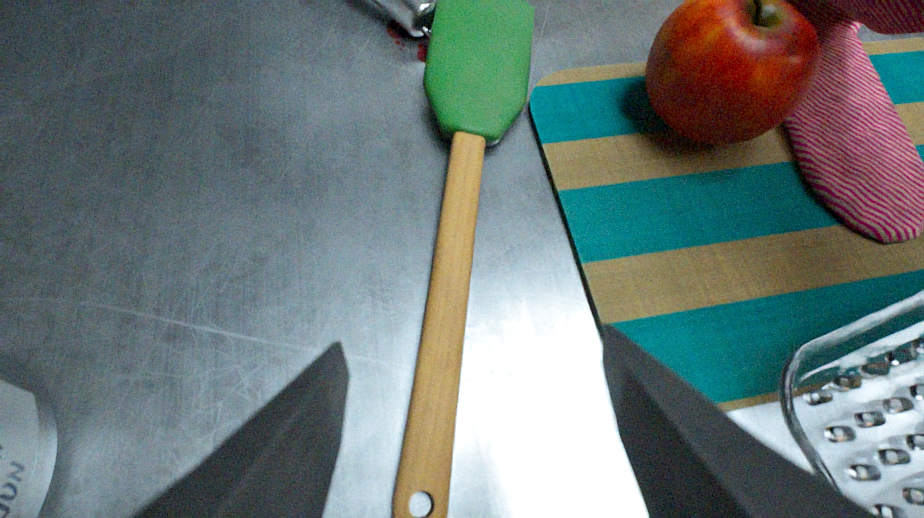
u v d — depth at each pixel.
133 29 0.265
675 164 0.231
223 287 0.198
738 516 0.056
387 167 0.229
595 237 0.211
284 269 0.203
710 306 0.198
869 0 0.222
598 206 0.218
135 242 0.206
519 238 0.214
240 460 0.071
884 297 0.203
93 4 0.273
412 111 0.245
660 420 0.074
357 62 0.259
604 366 0.101
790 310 0.199
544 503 0.167
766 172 0.231
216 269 0.202
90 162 0.224
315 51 0.262
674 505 0.073
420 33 0.263
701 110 0.207
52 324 0.188
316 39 0.266
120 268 0.200
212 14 0.272
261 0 0.279
